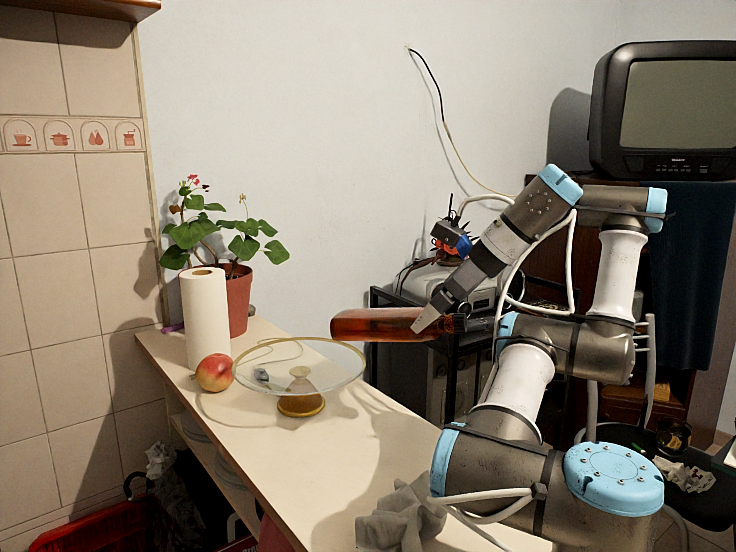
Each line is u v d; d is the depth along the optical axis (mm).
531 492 484
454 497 522
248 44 1348
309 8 1431
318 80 1500
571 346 677
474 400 1762
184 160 1312
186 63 1263
